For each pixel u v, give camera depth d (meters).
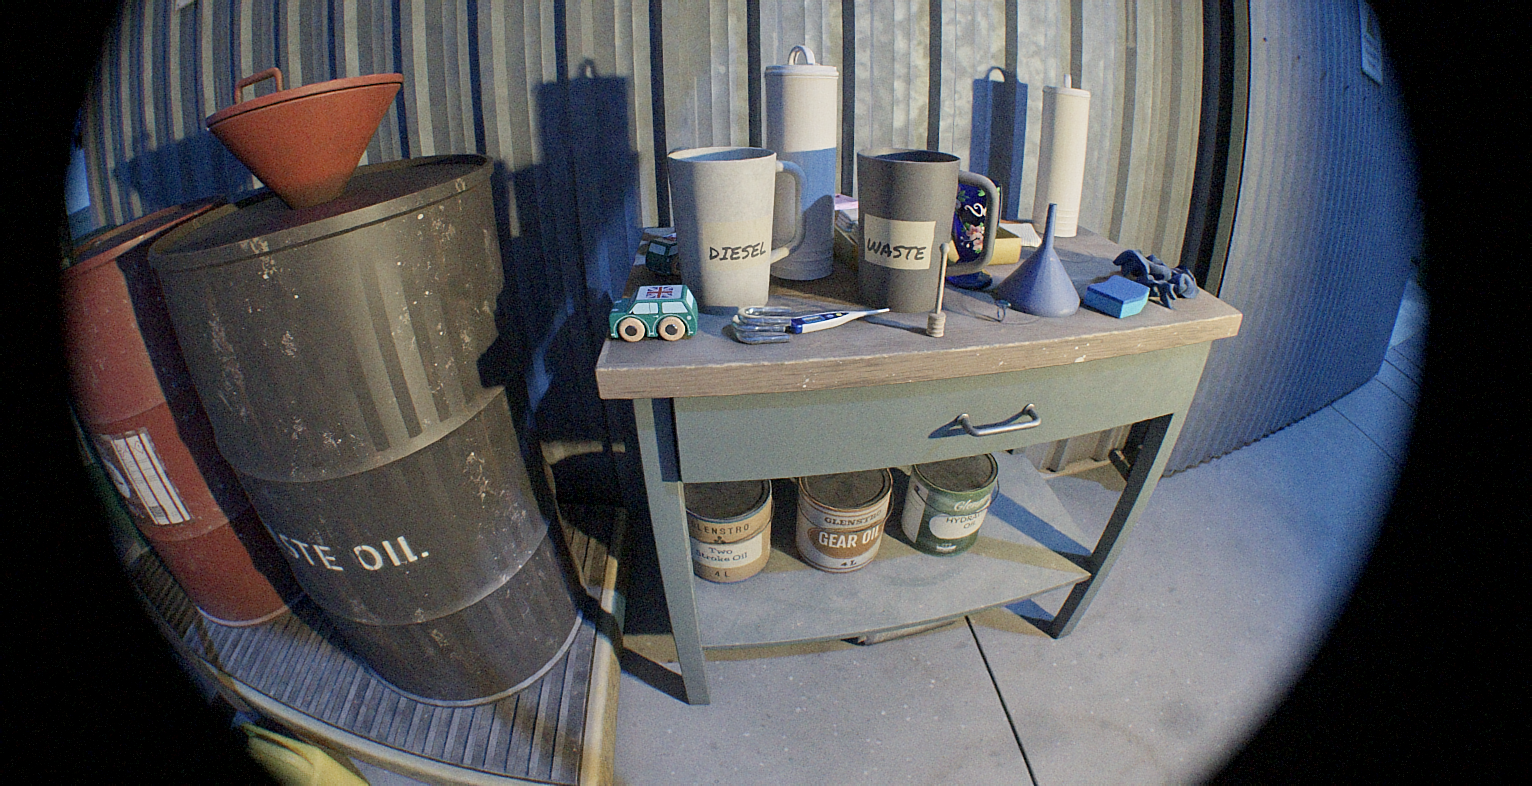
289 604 0.767
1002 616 1.041
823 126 0.710
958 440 0.641
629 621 1.099
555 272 1.171
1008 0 1.009
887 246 0.642
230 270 0.385
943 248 0.567
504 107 1.025
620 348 0.594
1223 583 0.911
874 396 0.604
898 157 0.712
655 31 1.007
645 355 0.579
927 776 0.686
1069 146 0.919
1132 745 0.603
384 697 0.654
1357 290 1.195
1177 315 0.620
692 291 0.676
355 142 0.595
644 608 1.139
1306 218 1.054
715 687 0.934
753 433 0.610
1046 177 0.970
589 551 1.113
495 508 0.688
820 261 0.778
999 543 0.991
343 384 0.485
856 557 0.950
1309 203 1.037
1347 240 1.102
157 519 0.529
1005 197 1.160
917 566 0.964
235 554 0.667
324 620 0.782
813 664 0.985
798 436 0.617
